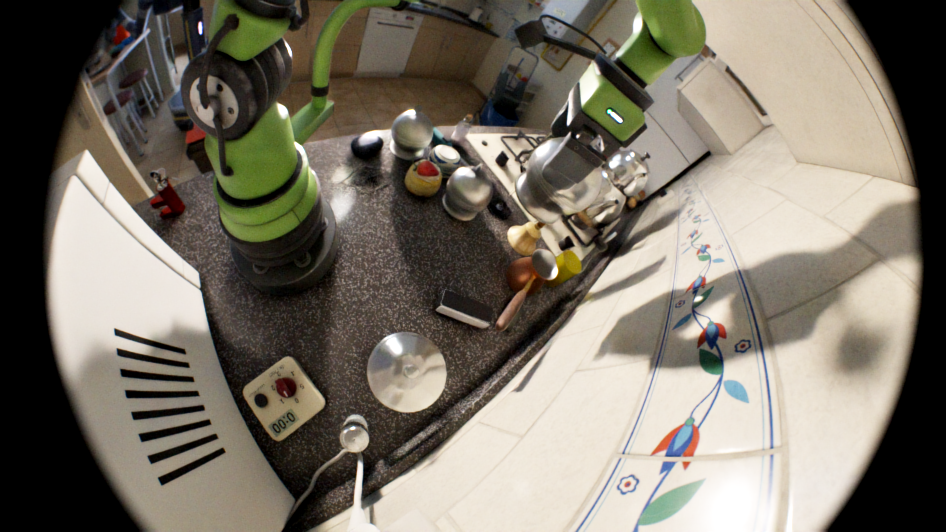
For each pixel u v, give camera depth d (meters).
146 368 0.052
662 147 1.120
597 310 0.380
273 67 0.103
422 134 0.465
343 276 0.336
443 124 2.210
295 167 0.196
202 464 0.058
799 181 0.126
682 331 0.164
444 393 0.326
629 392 0.150
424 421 0.291
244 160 0.125
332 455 0.207
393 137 0.467
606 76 0.149
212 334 0.188
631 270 0.437
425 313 0.376
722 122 0.504
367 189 0.428
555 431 0.165
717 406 0.077
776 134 0.275
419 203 0.475
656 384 0.135
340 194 0.395
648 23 0.104
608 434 0.124
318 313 0.292
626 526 0.053
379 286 0.359
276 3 0.060
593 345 0.274
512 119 2.249
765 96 0.139
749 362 0.079
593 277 0.561
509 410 0.249
